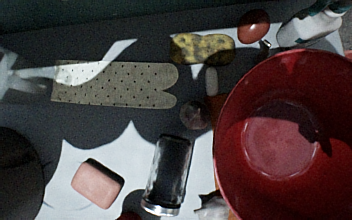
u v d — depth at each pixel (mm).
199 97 521
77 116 544
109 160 511
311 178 431
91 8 525
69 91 552
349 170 386
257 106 490
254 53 529
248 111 486
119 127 526
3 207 417
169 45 559
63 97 551
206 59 503
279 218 367
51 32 605
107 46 577
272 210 384
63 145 531
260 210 377
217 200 431
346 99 406
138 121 525
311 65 406
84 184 479
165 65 541
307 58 391
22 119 558
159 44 562
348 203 348
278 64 407
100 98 540
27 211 468
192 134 504
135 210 478
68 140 532
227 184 372
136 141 515
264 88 469
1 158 458
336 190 382
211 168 482
